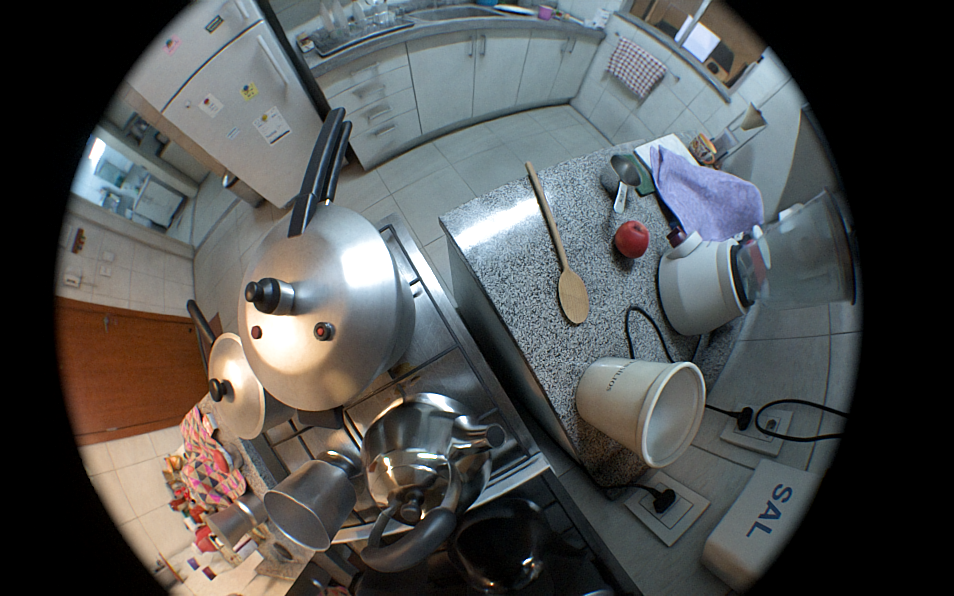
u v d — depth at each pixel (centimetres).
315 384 17.0
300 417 19.3
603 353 31.6
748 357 18.9
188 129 28.0
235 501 22.0
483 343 91.9
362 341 17.6
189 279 119.3
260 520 23.2
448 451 21.9
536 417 58.9
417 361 37.1
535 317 32.3
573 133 137.6
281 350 16.7
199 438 26.3
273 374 16.7
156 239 74.0
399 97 85.9
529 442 35.2
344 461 34.5
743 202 22.4
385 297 18.5
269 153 78.6
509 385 86.4
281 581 16.4
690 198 34.1
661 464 14.3
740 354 21.5
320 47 47.9
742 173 31.5
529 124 137.9
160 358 66.0
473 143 134.6
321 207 19.9
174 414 61.5
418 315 38.0
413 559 9.9
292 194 116.5
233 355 22.9
